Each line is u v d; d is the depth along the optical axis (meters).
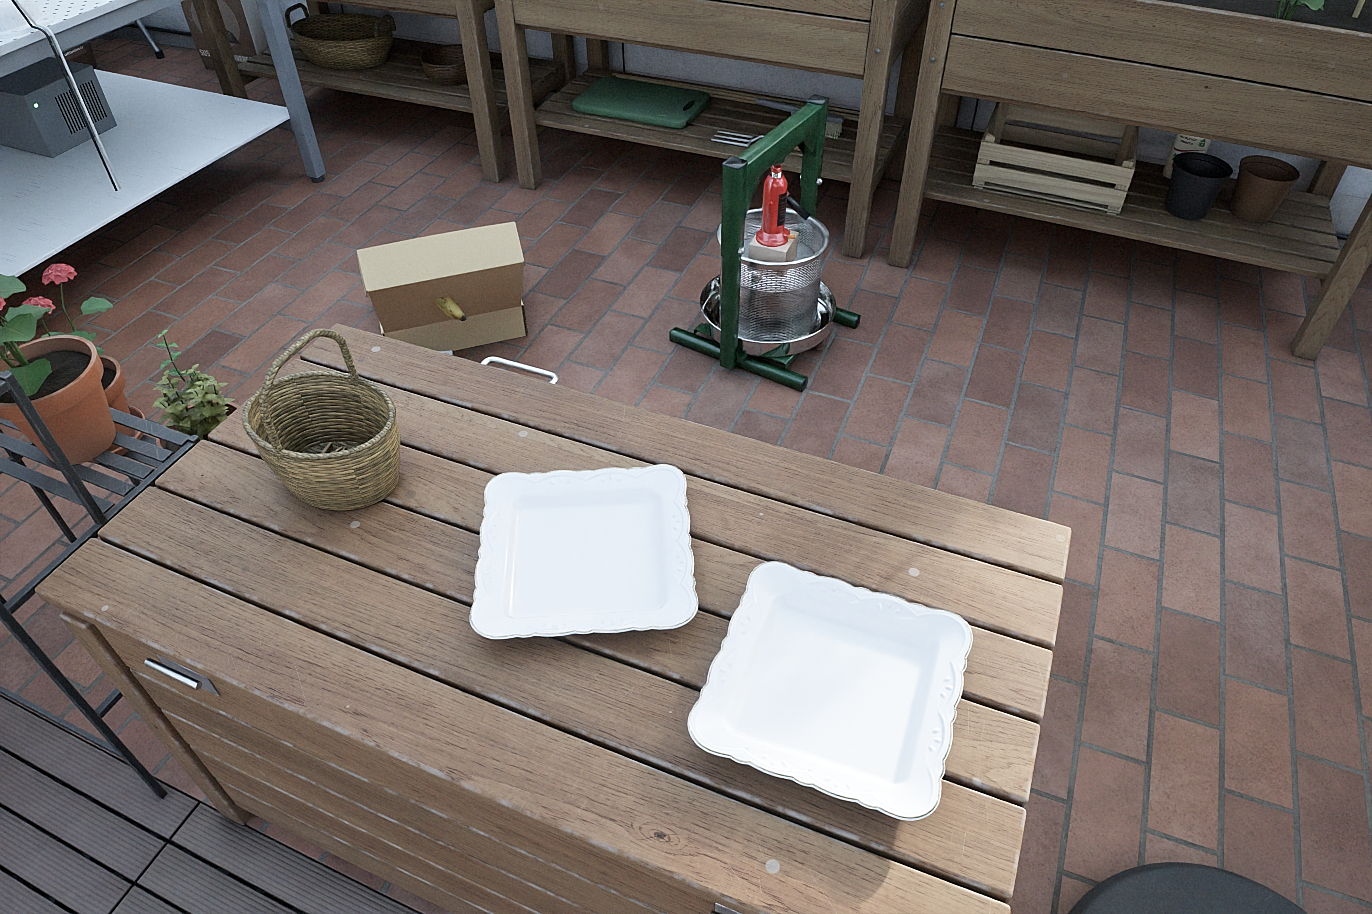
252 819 1.457
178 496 1.174
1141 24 1.986
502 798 0.869
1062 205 2.460
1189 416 2.159
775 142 1.982
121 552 1.089
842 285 2.561
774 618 1.009
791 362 2.260
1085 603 1.764
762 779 0.882
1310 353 2.304
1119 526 1.908
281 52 2.714
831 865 0.821
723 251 2.034
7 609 1.130
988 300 2.508
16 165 2.649
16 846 1.417
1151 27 1.982
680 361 2.315
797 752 0.894
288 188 2.997
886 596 1.005
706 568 1.071
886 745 0.900
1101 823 1.447
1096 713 1.591
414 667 0.980
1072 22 2.040
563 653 0.987
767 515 1.131
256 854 1.416
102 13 2.169
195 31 3.655
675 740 0.913
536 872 1.002
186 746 1.277
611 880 0.919
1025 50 2.119
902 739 0.904
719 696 0.922
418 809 1.022
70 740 1.555
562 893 1.016
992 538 1.102
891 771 0.880
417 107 3.453
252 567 1.073
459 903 1.240
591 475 1.145
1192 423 2.141
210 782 1.345
